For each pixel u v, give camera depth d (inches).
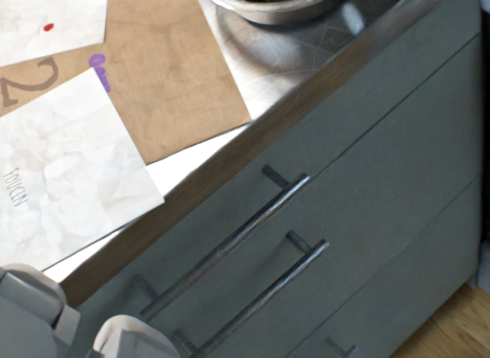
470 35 35.25
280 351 40.36
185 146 26.09
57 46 30.42
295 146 31.08
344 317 43.15
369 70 31.51
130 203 25.27
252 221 29.09
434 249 46.21
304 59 27.14
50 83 29.41
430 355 56.55
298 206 33.66
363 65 28.30
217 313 34.24
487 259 52.31
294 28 28.10
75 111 28.17
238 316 32.49
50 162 27.01
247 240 32.57
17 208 26.18
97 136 27.22
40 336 3.60
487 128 42.42
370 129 34.10
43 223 25.65
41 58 30.36
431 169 40.05
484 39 37.50
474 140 41.59
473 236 49.37
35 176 26.77
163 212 25.60
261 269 34.57
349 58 27.51
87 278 24.94
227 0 27.14
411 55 32.92
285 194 29.44
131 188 25.60
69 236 25.10
